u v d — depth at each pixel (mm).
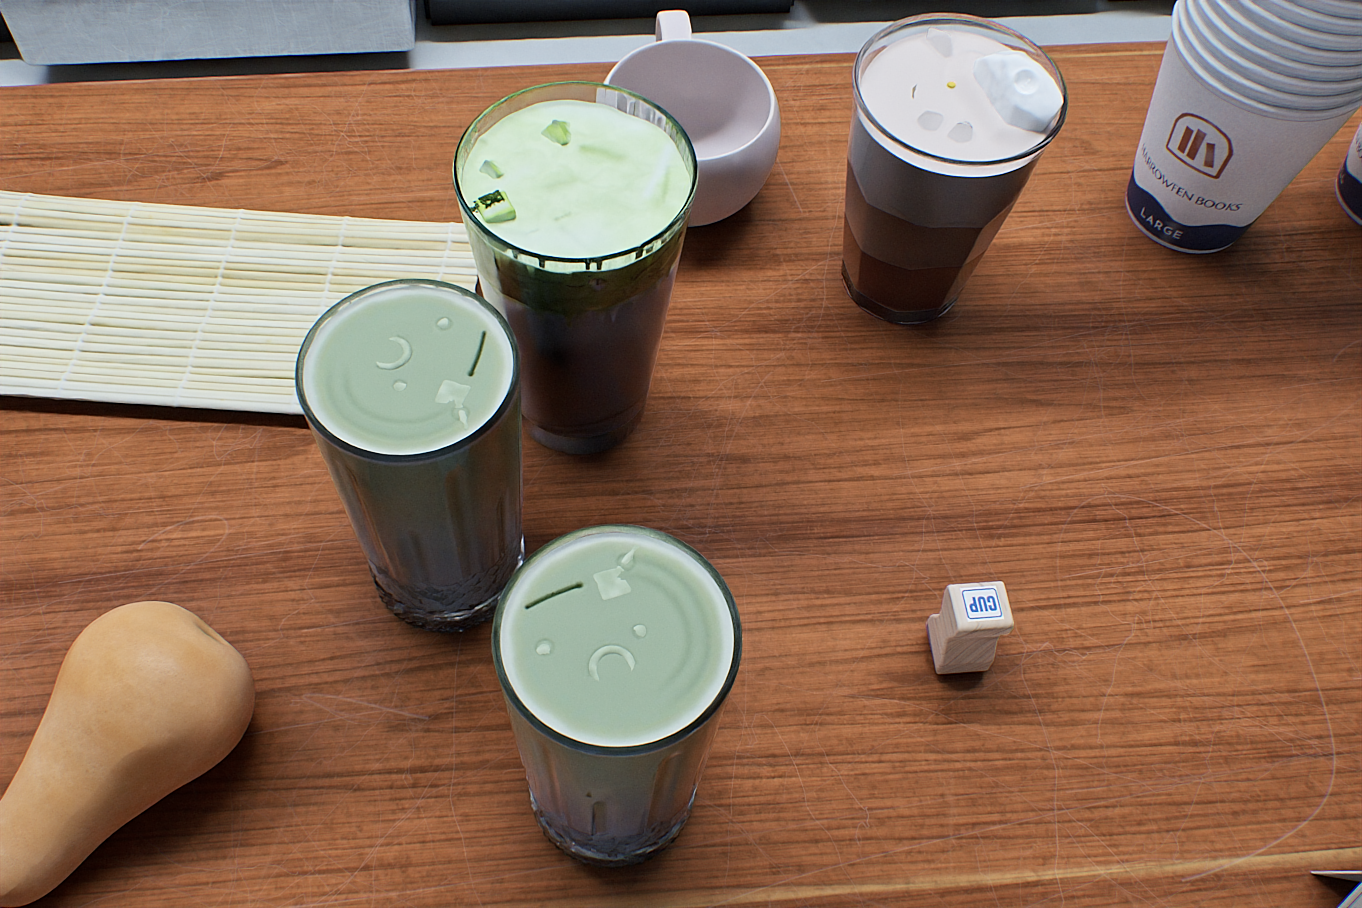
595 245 468
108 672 459
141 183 661
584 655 386
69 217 632
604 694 380
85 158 668
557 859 497
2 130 675
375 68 2003
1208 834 512
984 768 522
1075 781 521
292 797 505
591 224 473
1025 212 674
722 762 519
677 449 592
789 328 630
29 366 590
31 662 529
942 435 602
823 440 598
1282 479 597
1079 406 613
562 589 398
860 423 603
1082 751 527
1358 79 548
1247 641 555
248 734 517
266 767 511
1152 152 632
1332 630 559
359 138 682
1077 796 518
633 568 401
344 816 502
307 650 536
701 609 395
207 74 1983
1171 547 577
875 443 598
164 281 621
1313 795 522
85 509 565
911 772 520
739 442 596
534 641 388
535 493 578
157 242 631
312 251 631
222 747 480
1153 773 524
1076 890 499
